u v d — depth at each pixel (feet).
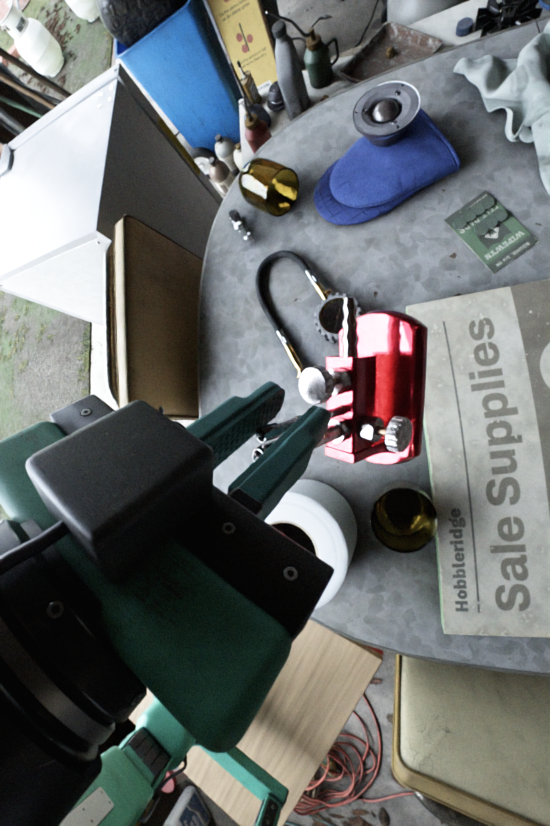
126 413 0.266
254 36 3.383
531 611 1.054
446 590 1.179
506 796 0.878
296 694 1.801
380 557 1.380
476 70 1.250
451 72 1.363
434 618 1.268
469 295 1.218
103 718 0.191
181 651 0.189
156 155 2.347
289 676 1.827
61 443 0.227
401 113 1.217
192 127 4.422
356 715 3.547
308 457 0.452
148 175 2.269
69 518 0.186
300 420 0.482
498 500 1.133
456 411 1.217
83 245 1.985
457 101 1.348
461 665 1.205
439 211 1.365
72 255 2.097
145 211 2.254
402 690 1.278
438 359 1.255
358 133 1.538
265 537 0.272
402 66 1.459
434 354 1.262
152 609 0.207
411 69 1.442
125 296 1.652
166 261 1.933
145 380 1.663
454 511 1.193
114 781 1.121
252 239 1.709
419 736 1.068
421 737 1.064
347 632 1.406
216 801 1.959
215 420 0.448
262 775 1.592
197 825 4.005
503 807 0.860
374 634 1.359
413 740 1.057
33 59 7.001
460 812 0.908
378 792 3.376
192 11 2.998
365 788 3.401
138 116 2.135
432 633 1.265
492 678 1.297
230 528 0.272
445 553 1.193
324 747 1.706
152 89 3.753
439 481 1.224
